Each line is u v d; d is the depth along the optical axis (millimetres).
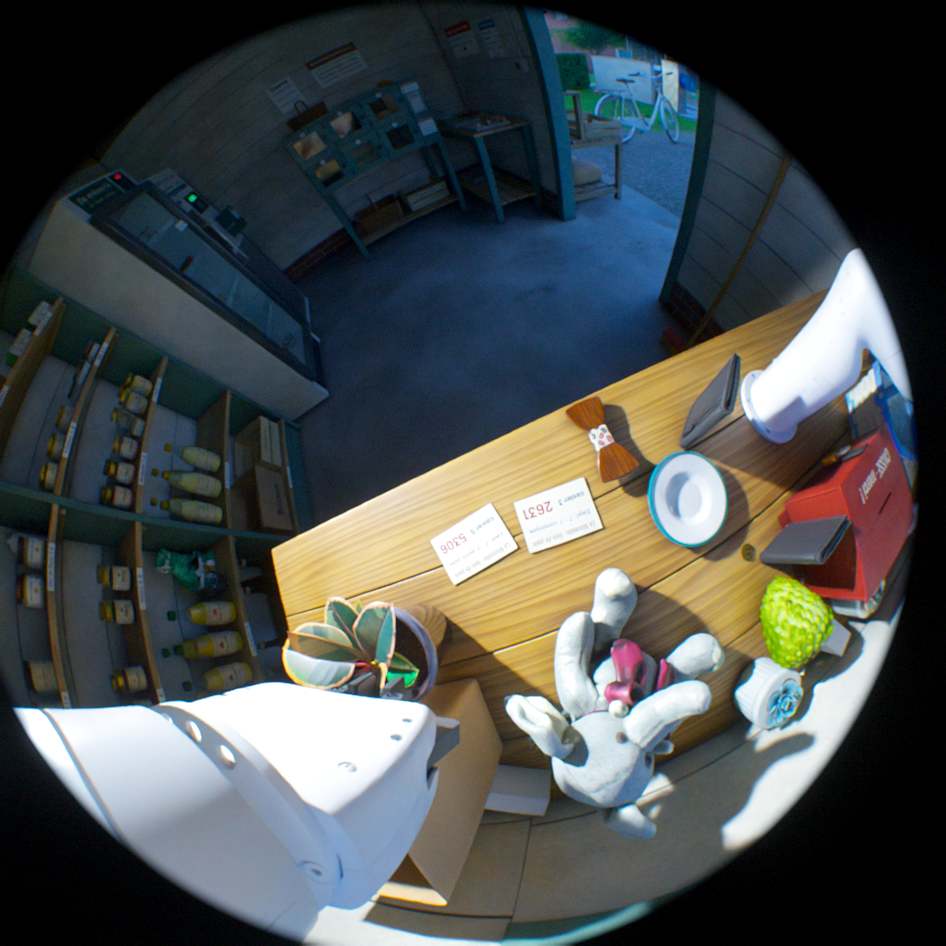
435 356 1584
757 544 246
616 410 363
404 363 1647
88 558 556
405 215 1878
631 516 328
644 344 1189
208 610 778
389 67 743
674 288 1026
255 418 1538
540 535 362
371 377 1709
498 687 332
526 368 1382
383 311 1836
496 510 392
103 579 475
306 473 1714
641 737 139
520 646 338
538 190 1465
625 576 279
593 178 1341
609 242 1378
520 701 194
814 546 142
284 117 922
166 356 902
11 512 238
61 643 325
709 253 675
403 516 436
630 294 1264
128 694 473
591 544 339
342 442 1665
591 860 114
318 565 470
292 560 492
